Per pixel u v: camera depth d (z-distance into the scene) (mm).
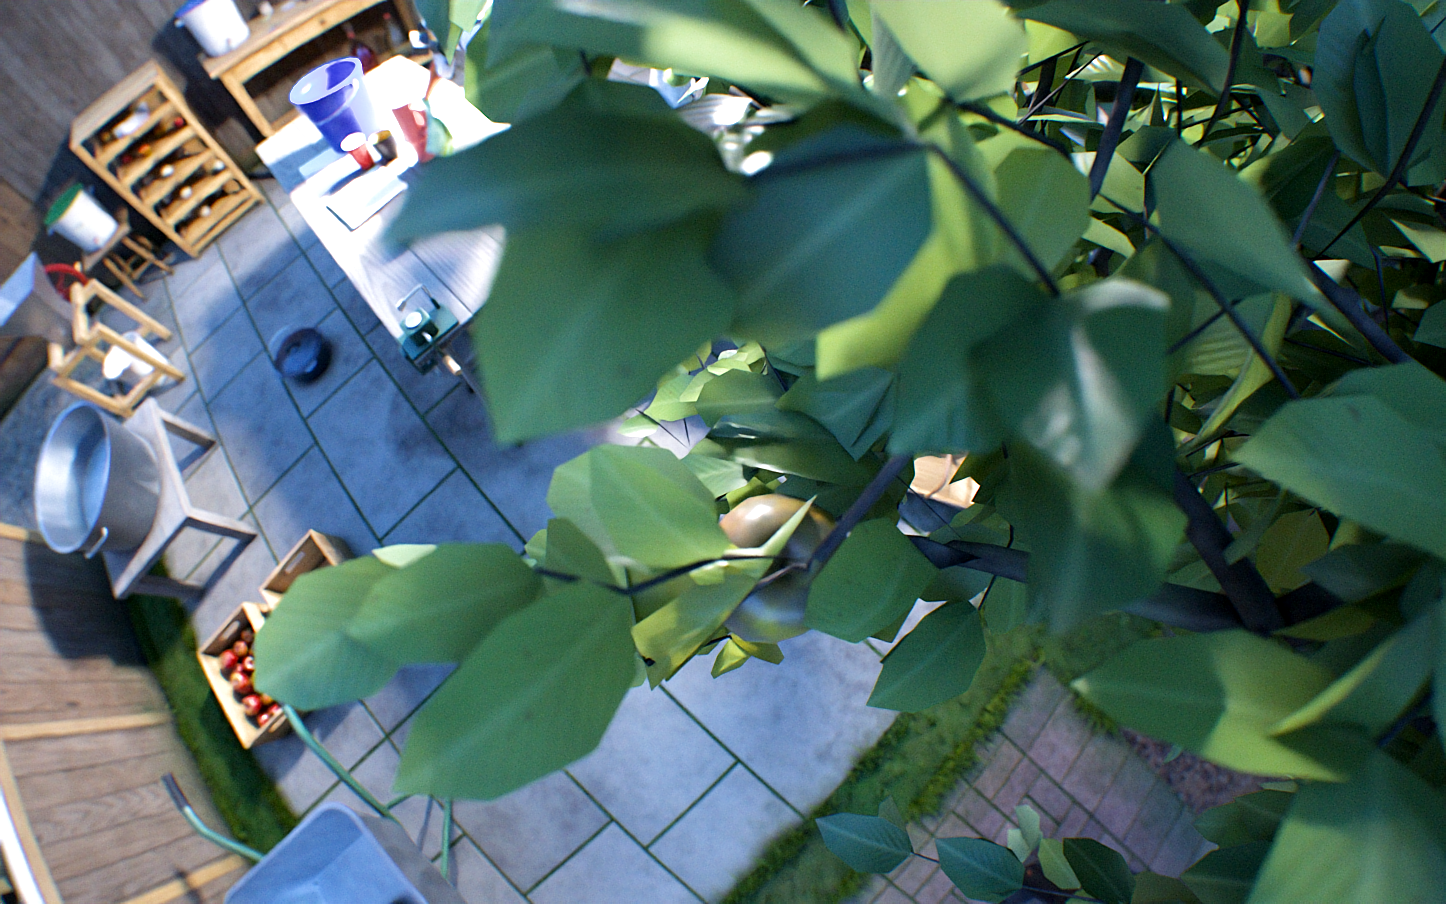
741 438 256
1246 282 99
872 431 217
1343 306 121
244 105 1951
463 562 122
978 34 73
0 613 958
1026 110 238
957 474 313
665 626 200
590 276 82
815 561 205
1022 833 410
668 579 147
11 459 1857
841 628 186
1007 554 219
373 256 1222
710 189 59
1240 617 119
